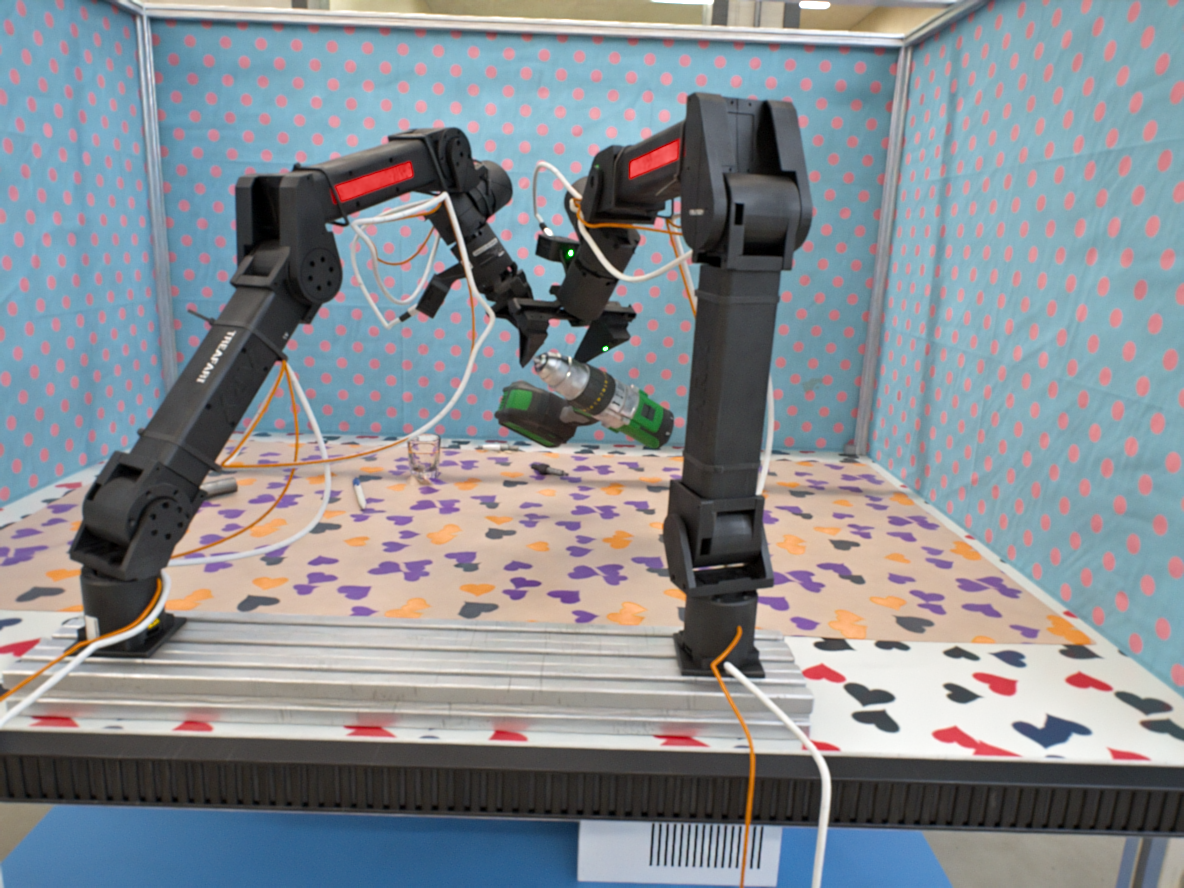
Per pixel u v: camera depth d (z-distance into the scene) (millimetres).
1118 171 891
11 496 1178
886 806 651
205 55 1482
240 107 1502
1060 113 1004
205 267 1568
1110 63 911
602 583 978
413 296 990
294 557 1020
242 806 645
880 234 1542
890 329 1529
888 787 647
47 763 637
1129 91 877
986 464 1155
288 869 1174
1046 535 1002
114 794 643
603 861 1164
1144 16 858
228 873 1162
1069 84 987
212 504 1202
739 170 656
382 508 1212
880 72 1491
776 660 735
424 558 1033
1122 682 796
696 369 683
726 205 621
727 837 1155
